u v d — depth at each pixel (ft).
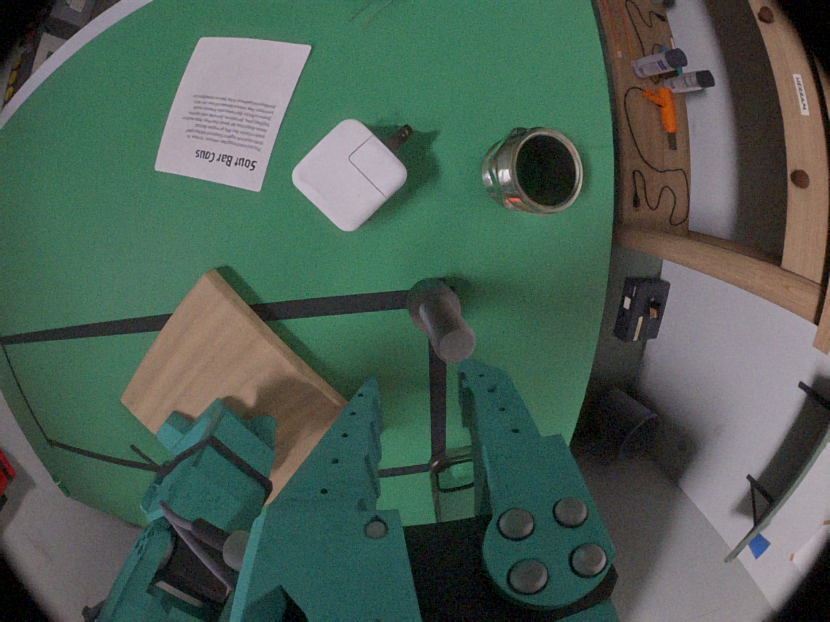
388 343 0.671
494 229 0.613
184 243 0.528
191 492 0.315
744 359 2.108
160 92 0.395
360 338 0.658
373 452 0.276
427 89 0.495
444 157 0.549
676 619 1.106
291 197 0.537
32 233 0.394
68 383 0.575
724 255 1.263
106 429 0.655
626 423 3.390
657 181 2.385
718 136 1.984
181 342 0.556
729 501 1.871
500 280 0.654
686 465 2.854
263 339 0.581
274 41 0.409
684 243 1.617
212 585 0.236
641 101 2.056
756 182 1.641
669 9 1.628
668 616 1.207
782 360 1.518
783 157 1.136
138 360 0.597
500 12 0.435
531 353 0.735
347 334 0.651
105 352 0.571
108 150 0.407
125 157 0.428
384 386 0.709
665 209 2.509
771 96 0.941
